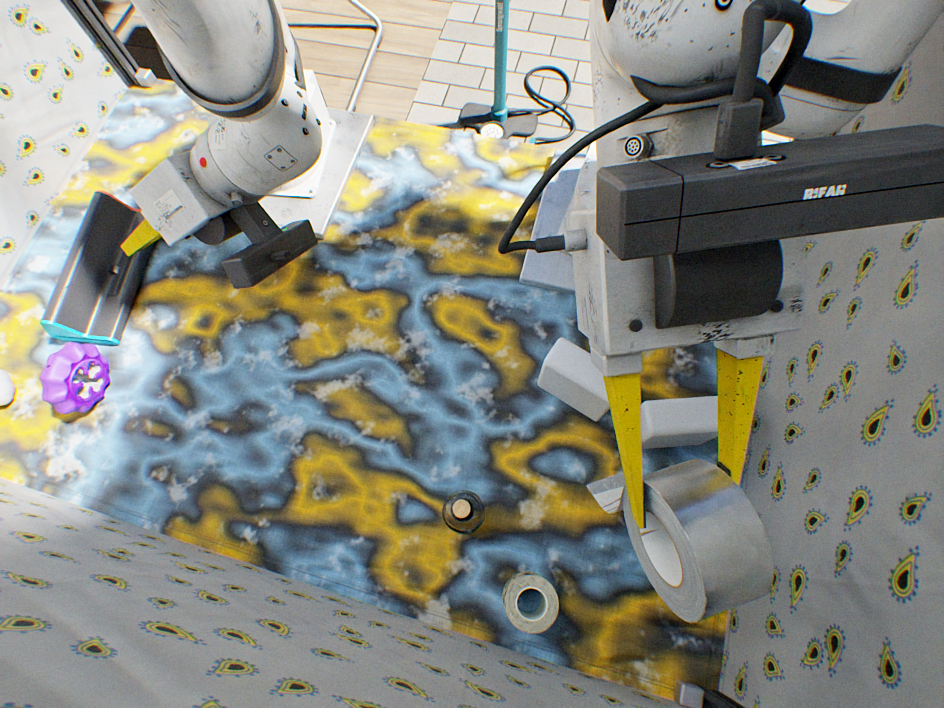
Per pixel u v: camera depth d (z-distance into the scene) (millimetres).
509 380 574
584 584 500
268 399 582
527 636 487
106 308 611
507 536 519
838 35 325
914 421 313
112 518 537
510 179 664
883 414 342
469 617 496
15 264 663
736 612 469
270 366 595
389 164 683
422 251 635
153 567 382
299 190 654
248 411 578
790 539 414
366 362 590
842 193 163
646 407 473
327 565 519
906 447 314
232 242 655
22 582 260
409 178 674
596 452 542
